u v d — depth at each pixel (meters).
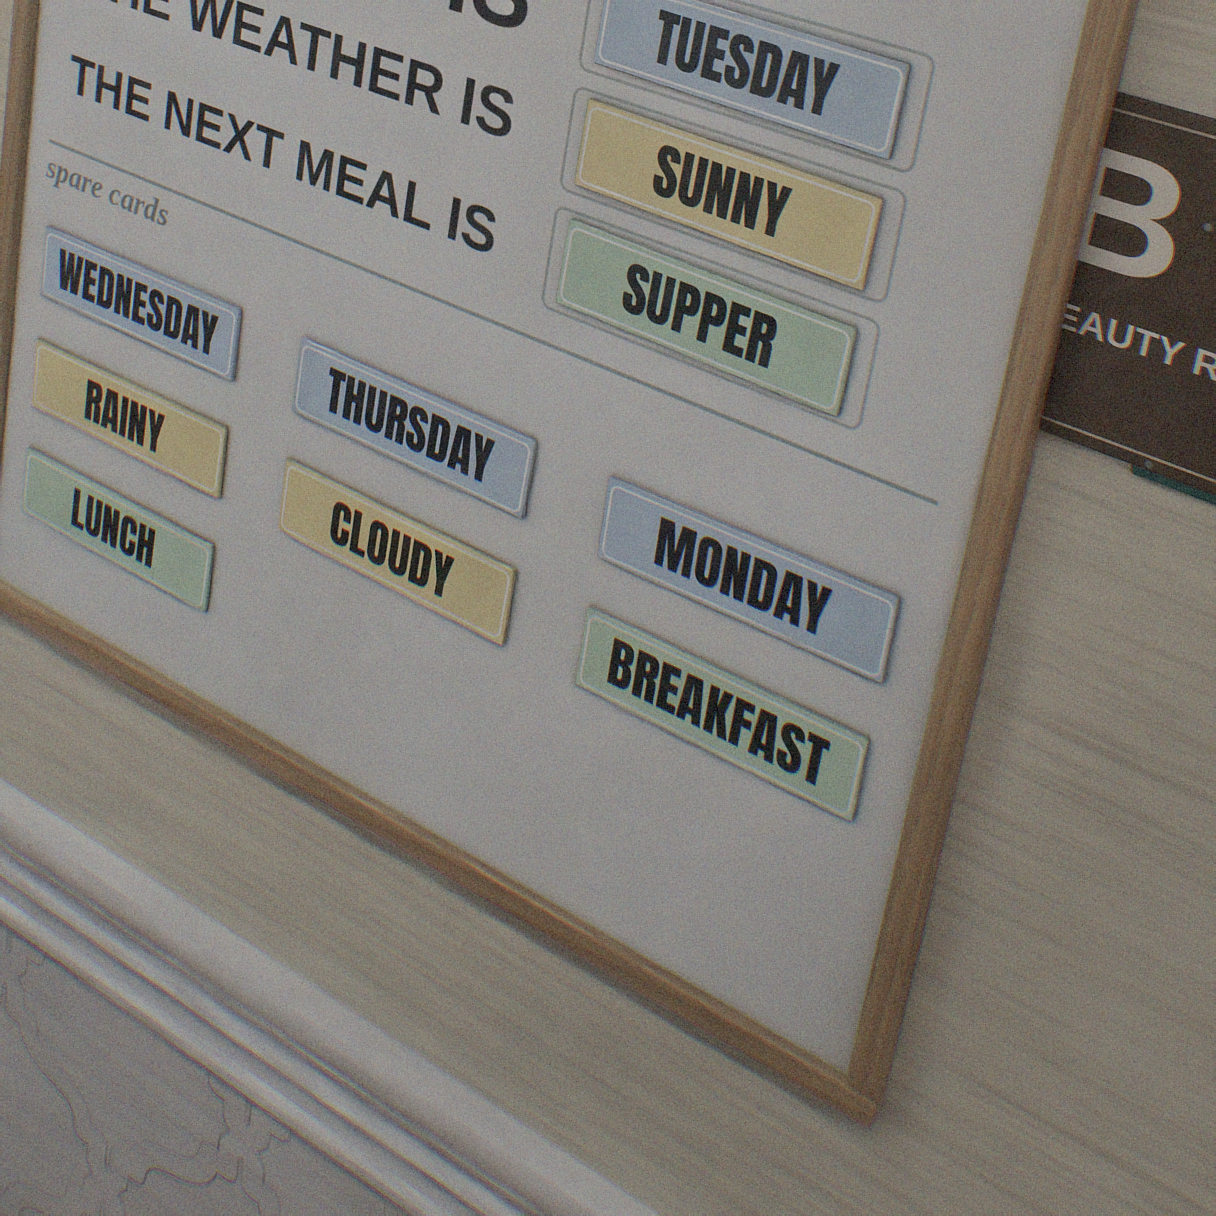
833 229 1.088
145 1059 1.538
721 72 1.115
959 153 1.045
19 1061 1.629
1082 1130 1.096
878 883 1.134
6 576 1.539
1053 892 1.086
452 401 1.263
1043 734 1.077
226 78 1.335
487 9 1.205
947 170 1.050
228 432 1.380
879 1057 1.141
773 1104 1.211
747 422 1.141
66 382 1.462
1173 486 1.012
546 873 1.272
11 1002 1.624
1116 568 1.040
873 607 1.107
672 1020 1.246
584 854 1.252
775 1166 1.217
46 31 1.429
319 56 1.286
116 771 1.515
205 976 1.450
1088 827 1.069
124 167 1.403
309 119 1.299
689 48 1.124
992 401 1.054
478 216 1.231
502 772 1.282
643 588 1.199
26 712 1.567
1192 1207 1.065
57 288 1.454
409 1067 1.364
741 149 1.117
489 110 1.215
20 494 1.516
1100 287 1.018
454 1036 1.354
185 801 1.476
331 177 1.295
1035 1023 1.103
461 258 1.243
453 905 1.338
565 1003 1.294
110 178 1.412
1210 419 0.996
